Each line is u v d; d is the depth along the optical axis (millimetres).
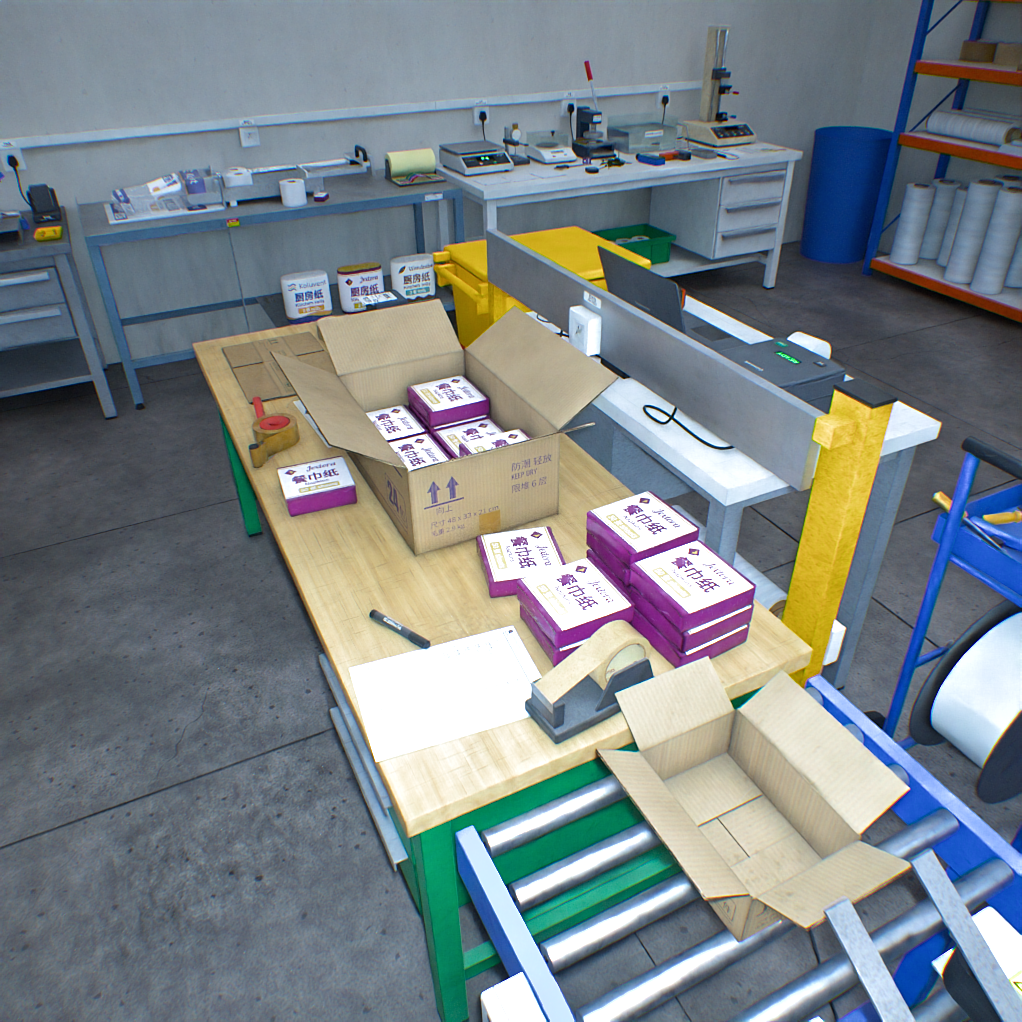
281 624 2554
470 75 4333
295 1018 1594
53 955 1699
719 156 4516
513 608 1508
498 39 4304
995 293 4616
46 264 3306
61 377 3682
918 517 2999
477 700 1320
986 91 4759
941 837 1140
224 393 2277
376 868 1861
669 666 1380
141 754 2137
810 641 1514
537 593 1405
